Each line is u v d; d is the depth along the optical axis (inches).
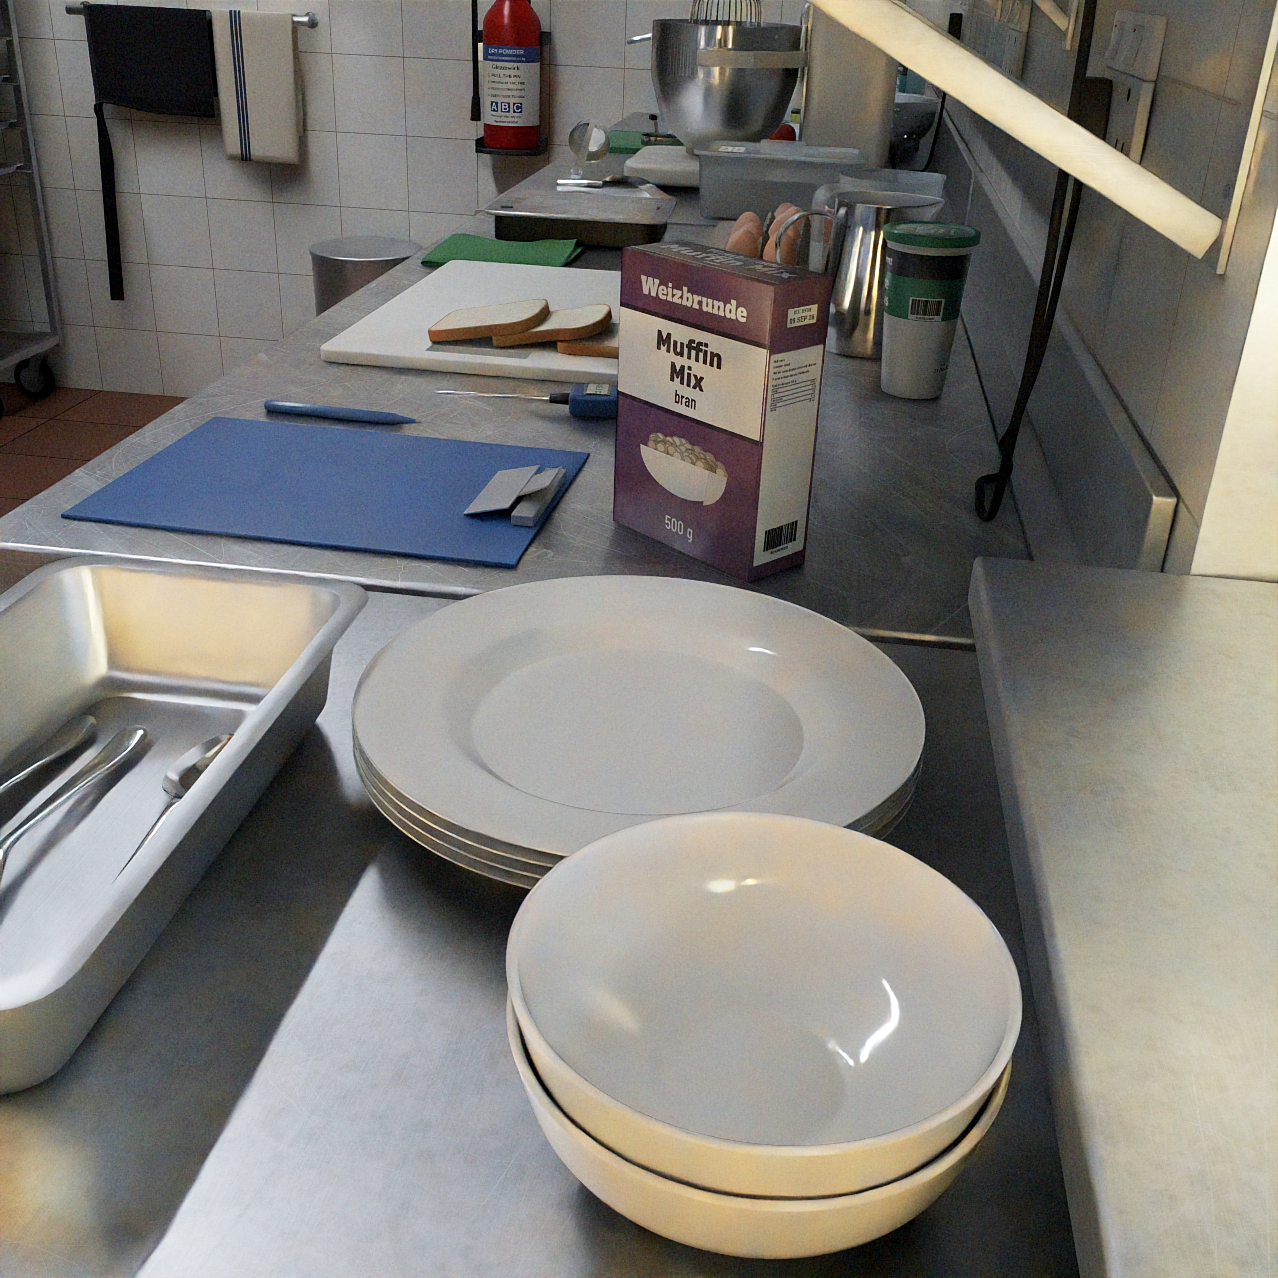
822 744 24.59
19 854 22.95
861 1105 17.03
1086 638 24.88
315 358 51.41
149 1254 16.10
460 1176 17.29
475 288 60.86
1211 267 28.24
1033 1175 17.65
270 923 21.63
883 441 44.92
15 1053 17.42
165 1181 17.05
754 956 19.17
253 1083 18.58
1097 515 35.06
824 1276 16.17
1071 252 46.25
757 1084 17.45
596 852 18.61
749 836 19.47
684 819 19.28
